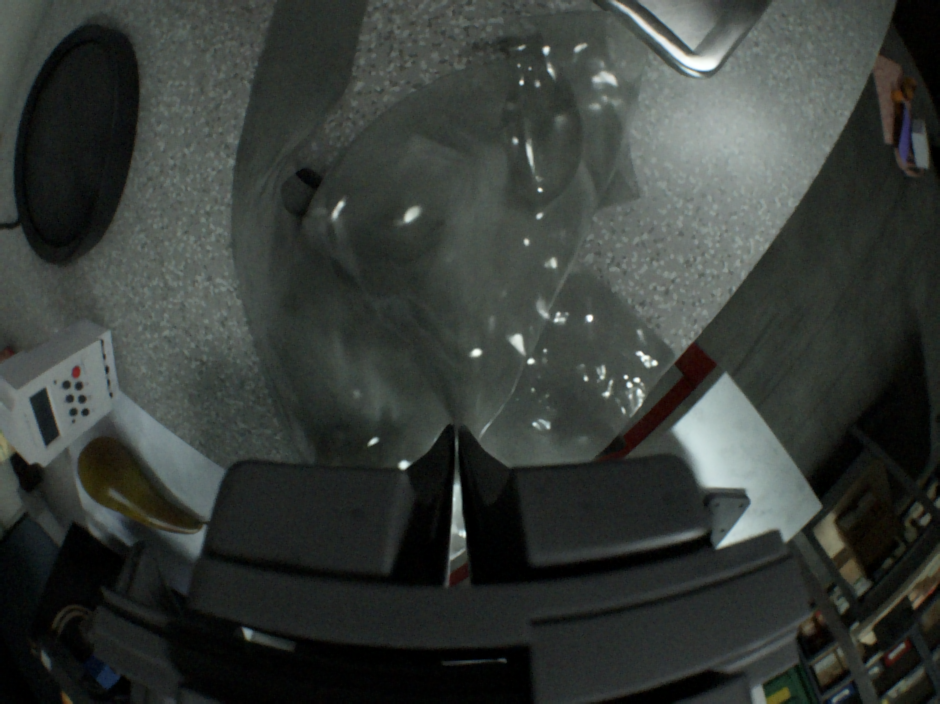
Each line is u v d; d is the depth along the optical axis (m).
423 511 0.051
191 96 0.153
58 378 0.153
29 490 0.273
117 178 0.159
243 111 0.159
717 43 0.131
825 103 0.135
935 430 1.312
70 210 0.159
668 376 1.201
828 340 1.122
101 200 0.155
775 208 0.165
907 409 1.240
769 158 0.155
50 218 0.160
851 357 1.142
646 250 0.180
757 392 1.215
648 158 0.163
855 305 1.058
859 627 0.629
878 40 0.099
